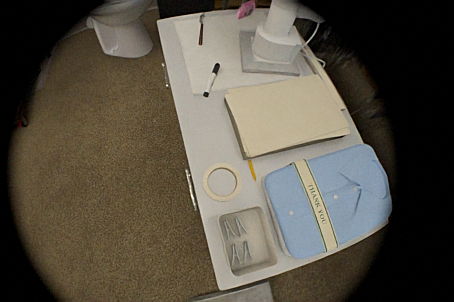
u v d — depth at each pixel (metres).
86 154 1.033
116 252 0.887
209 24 0.615
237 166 0.467
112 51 1.211
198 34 0.599
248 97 0.476
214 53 0.572
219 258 0.408
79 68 1.225
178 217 0.935
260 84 0.536
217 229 0.425
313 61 0.550
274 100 0.473
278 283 0.843
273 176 0.414
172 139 1.054
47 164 1.019
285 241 0.381
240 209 0.396
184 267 0.870
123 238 0.907
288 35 0.473
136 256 0.883
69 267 0.861
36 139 1.068
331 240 0.365
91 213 0.941
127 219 0.933
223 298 0.760
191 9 1.294
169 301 0.825
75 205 0.952
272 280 0.847
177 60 0.565
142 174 0.998
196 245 0.898
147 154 1.030
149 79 1.174
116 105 1.122
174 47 0.582
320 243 0.368
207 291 0.838
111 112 1.108
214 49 0.577
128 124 1.083
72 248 0.889
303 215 0.385
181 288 0.842
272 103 0.471
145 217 0.936
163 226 0.923
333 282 0.832
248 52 0.552
